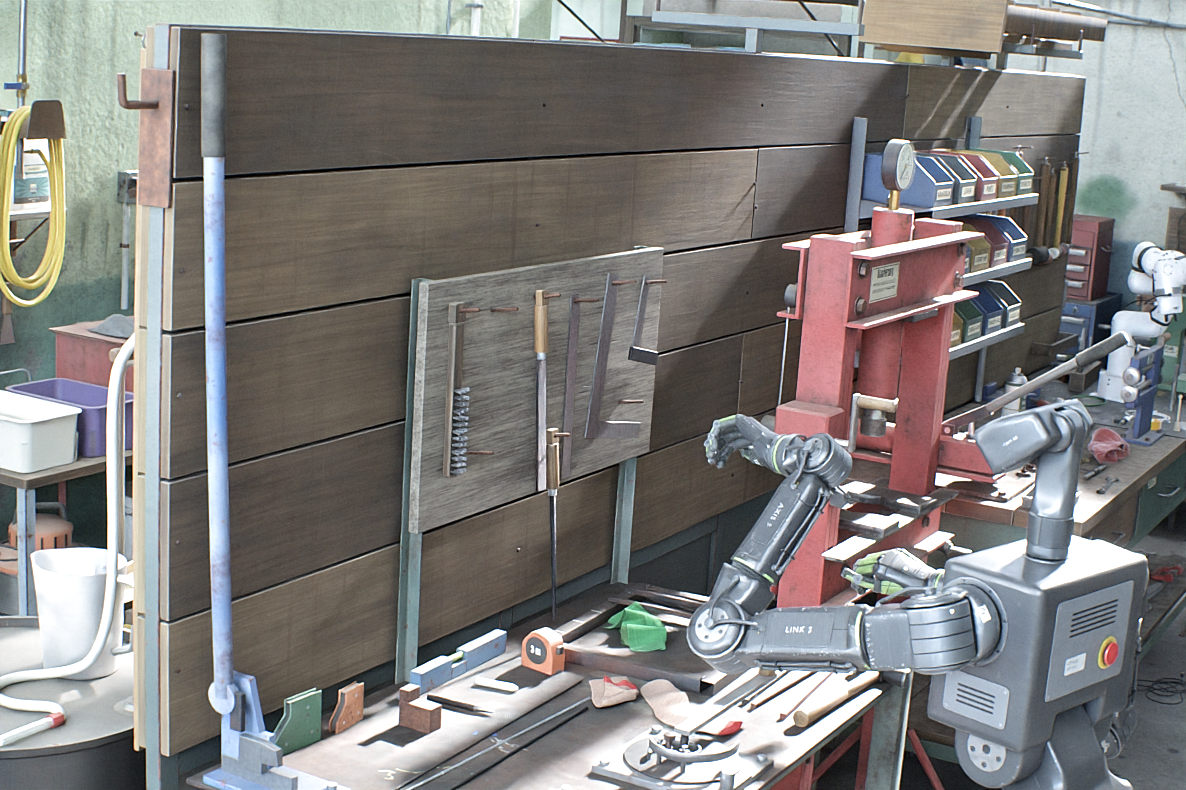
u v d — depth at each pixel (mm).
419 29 6823
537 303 2964
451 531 2979
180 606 2411
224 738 2449
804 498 2516
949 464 3969
